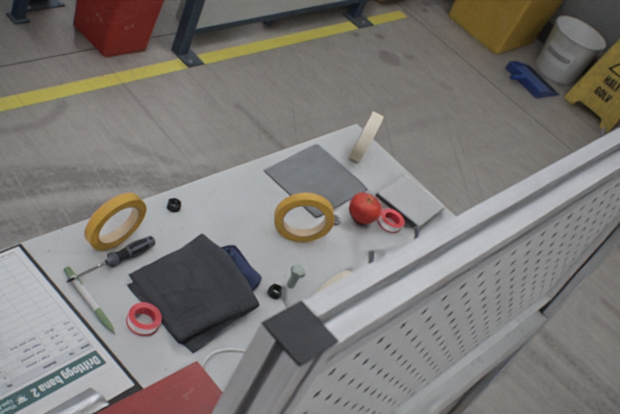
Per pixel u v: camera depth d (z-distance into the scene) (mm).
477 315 1190
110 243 1372
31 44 3096
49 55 3090
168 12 3580
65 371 1189
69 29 3244
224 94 3316
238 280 1376
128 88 3123
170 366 1265
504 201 767
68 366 1197
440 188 3405
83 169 2745
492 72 4286
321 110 3484
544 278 1433
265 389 578
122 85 3123
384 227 1671
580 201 871
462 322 1138
